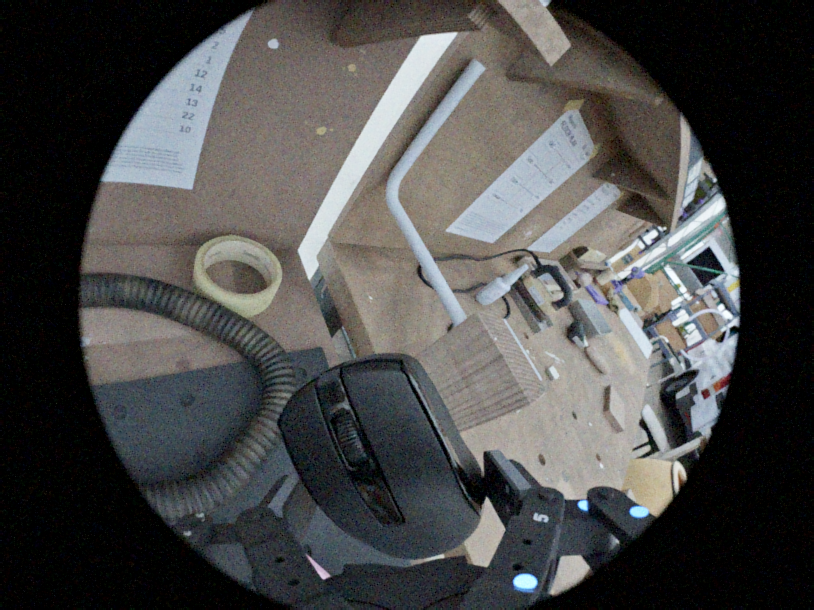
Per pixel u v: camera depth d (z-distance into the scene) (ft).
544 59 0.466
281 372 0.892
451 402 1.021
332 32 0.668
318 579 0.169
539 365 2.013
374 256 1.589
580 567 1.156
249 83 0.689
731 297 8.951
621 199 2.877
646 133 1.151
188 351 0.859
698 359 10.177
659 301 11.280
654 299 11.089
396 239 1.676
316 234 3.198
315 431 0.330
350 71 0.786
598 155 1.838
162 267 0.943
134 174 0.716
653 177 1.710
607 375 2.792
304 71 0.729
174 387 0.770
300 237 1.319
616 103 1.189
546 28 0.403
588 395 2.244
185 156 0.766
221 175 0.881
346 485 0.320
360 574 0.196
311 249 3.382
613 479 1.775
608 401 2.335
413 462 0.311
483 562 0.937
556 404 1.857
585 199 2.429
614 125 1.568
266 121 0.804
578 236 3.345
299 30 0.628
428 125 1.020
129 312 0.800
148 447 0.645
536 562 0.173
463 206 1.689
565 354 2.407
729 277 9.997
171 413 0.729
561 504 0.260
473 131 1.200
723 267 13.639
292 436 0.341
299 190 1.089
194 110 0.672
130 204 0.786
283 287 1.218
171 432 0.703
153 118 0.621
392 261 1.664
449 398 1.026
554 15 0.814
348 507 0.324
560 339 2.524
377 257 1.600
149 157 0.705
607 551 0.238
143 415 0.679
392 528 0.319
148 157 0.703
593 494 0.266
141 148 0.668
